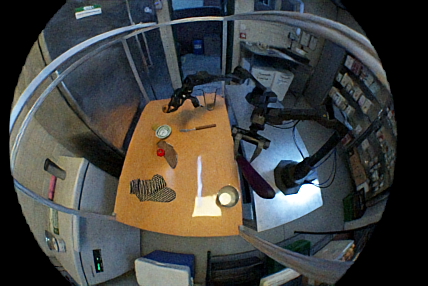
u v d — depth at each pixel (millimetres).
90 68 293
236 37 1333
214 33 3149
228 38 1481
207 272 392
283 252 101
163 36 1293
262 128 398
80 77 252
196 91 2094
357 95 547
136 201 443
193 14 2494
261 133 680
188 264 540
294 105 1795
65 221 198
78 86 254
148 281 342
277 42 1278
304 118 273
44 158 299
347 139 918
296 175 405
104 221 470
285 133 669
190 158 560
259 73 1351
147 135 658
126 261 463
